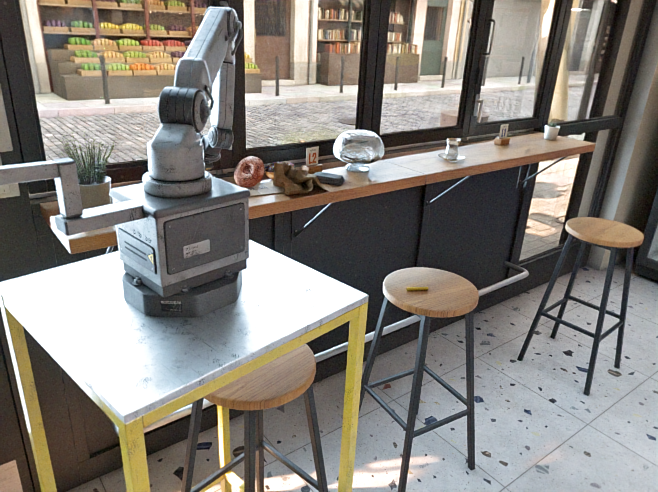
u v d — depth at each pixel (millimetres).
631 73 3381
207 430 2195
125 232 981
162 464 2020
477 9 2341
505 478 2036
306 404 1451
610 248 2364
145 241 936
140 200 925
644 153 3643
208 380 840
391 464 2073
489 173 2825
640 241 2355
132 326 951
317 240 2236
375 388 2497
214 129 1213
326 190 1754
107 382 805
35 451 1223
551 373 2675
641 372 2721
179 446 2107
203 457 2060
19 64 1374
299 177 1720
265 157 1921
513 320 3143
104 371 829
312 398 1444
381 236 2473
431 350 2811
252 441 1297
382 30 2049
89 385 814
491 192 2897
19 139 1435
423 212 2576
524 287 3463
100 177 1418
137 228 944
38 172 781
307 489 1944
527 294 3461
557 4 2685
